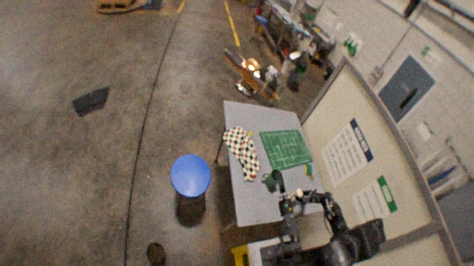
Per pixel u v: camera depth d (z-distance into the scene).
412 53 2.050
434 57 1.621
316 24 4.943
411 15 1.910
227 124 1.171
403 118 2.369
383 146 0.740
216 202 1.579
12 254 0.560
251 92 2.637
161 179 1.517
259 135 1.212
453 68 1.321
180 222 1.365
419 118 2.024
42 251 0.714
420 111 1.999
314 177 1.128
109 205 1.196
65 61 1.826
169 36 3.024
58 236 0.845
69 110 1.471
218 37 3.594
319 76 4.399
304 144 1.320
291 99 3.053
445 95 1.503
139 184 1.409
